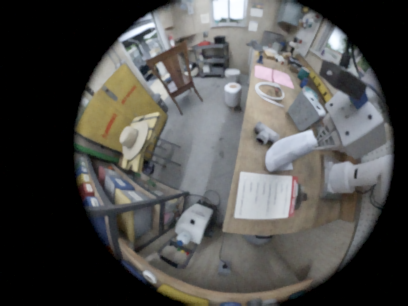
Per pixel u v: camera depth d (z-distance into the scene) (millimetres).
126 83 408
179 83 946
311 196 236
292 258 301
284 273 213
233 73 1472
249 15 487
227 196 1041
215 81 1719
